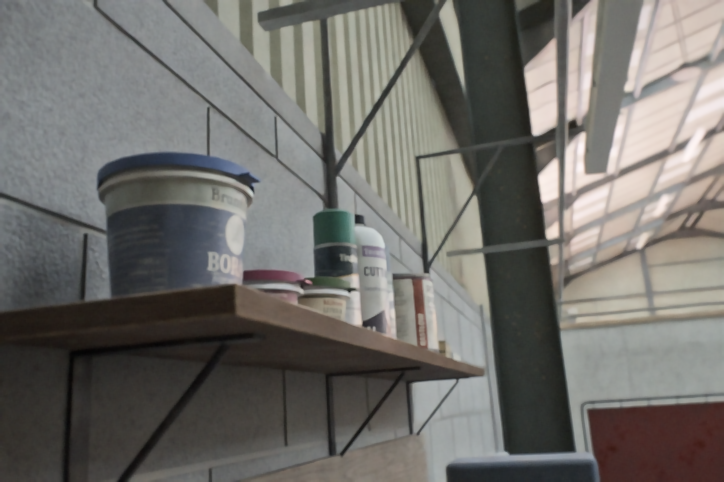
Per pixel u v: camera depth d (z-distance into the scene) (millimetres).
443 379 1744
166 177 512
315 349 690
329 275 929
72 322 456
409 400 1762
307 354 744
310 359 819
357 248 1038
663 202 23070
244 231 562
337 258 934
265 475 846
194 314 431
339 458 1125
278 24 1068
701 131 16864
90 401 566
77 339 490
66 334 460
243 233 559
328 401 1151
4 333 471
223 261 525
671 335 5550
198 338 524
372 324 1012
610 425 4369
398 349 848
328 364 929
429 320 1260
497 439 3668
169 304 438
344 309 817
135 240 508
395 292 1246
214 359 526
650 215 32214
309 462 1009
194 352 641
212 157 525
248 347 626
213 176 523
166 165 512
